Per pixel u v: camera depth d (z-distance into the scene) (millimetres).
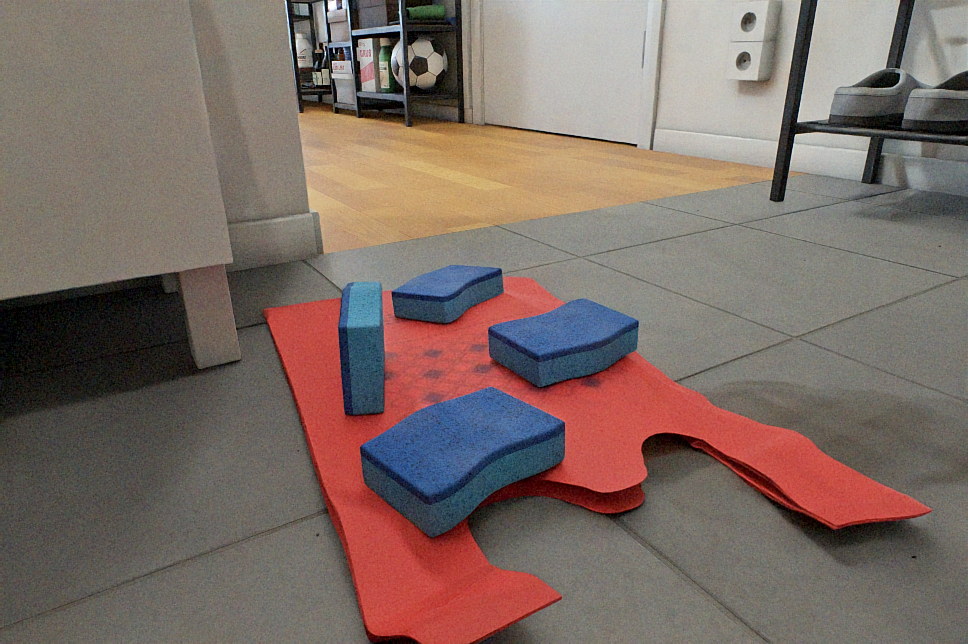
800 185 1219
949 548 323
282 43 724
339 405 436
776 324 594
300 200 792
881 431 421
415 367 496
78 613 292
